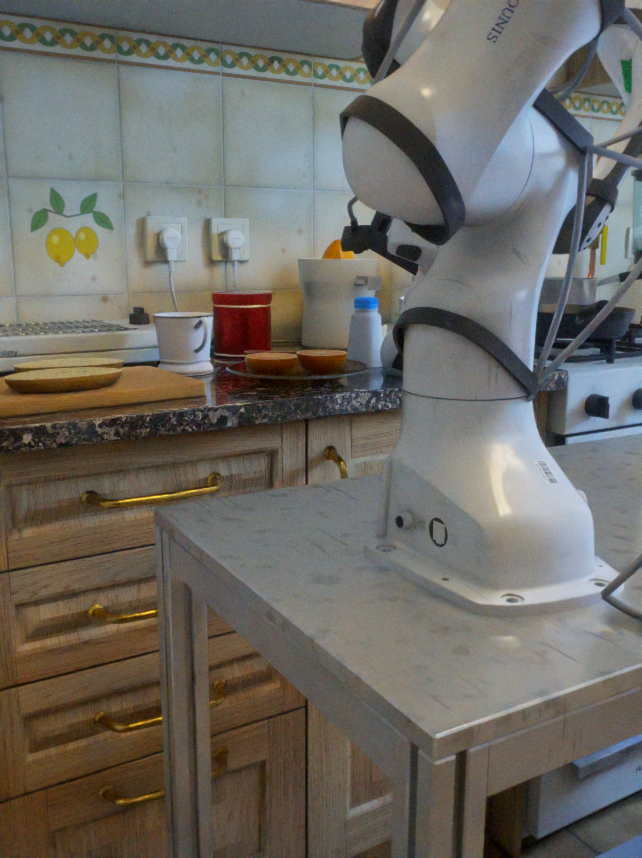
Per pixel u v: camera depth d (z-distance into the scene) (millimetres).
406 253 1067
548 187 675
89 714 1045
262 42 1569
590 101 2077
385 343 1237
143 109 1518
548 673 526
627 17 644
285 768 1217
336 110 1719
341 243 1092
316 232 1746
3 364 1209
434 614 610
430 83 590
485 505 636
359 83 1736
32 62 1409
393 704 492
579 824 1620
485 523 628
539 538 628
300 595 642
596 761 1497
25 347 1221
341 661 542
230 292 1448
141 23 1438
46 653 999
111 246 1533
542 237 682
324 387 1146
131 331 1305
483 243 704
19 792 1013
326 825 1278
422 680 517
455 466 665
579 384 1342
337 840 1295
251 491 1113
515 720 488
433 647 560
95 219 1509
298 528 795
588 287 1825
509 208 673
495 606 607
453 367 673
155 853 1130
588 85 1973
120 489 1012
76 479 988
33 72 1413
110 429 949
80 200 1490
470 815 483
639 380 1416
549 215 684
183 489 1056
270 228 1690
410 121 581
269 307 1442
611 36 1008
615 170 1012
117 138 1504
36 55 1411
